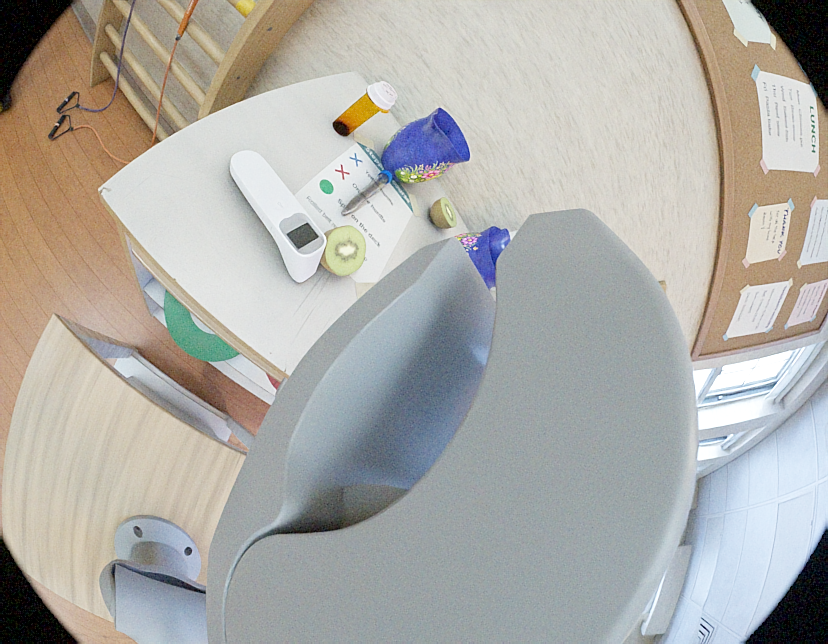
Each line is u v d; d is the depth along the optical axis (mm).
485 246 349
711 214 295
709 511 1212
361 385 55
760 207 182
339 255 259
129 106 399
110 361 458
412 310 61
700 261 384
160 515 140
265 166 205
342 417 51
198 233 176
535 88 314
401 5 242
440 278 67
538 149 406
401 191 411
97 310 433
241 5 176
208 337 437
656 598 1051
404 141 325
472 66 319
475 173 496
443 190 530
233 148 198
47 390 72
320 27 292
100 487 96
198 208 175
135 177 122
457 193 549
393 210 388
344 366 52
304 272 233
